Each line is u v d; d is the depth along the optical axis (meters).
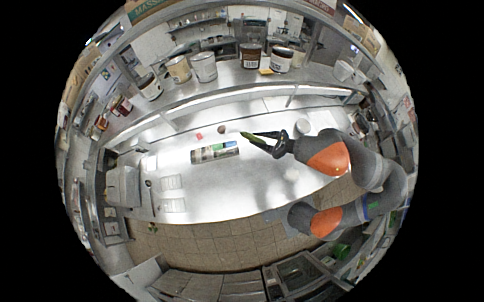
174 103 0.387
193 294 0.361
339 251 0.599
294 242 1.115
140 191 0.651
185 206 0.621
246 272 0.870
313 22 1.443
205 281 0.675
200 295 0.368
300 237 1.135
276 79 0.404
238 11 1.221
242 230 1.266
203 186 0.670
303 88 0.656
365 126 0.682
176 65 0.329
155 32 1.108
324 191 1.366
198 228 1.283
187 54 1.651
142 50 1.364
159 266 0.744
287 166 0.691
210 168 0.712
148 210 0.596
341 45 1.615
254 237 1.214
